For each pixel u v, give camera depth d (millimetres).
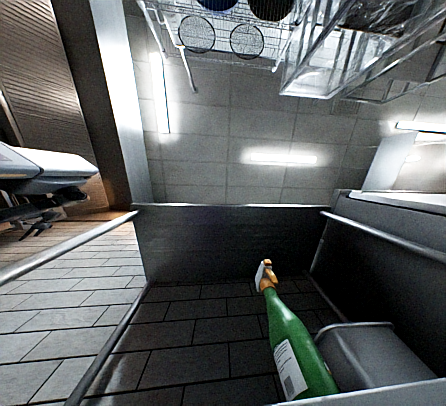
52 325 585
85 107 1723
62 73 1512
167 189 2584
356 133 2552
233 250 779
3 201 1110
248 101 2202
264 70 2078
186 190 2627
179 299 726
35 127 1459
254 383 443
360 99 1274
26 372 449
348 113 2395
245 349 528
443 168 2630
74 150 1718
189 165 2468
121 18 1453
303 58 846
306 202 2981
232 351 521
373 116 2473
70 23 1458
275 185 2768
